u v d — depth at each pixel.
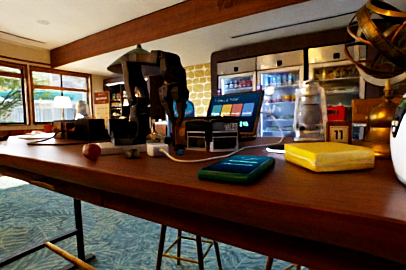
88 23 4.377
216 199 0.292
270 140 0.893
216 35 3.890
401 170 0.287
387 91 0.490
